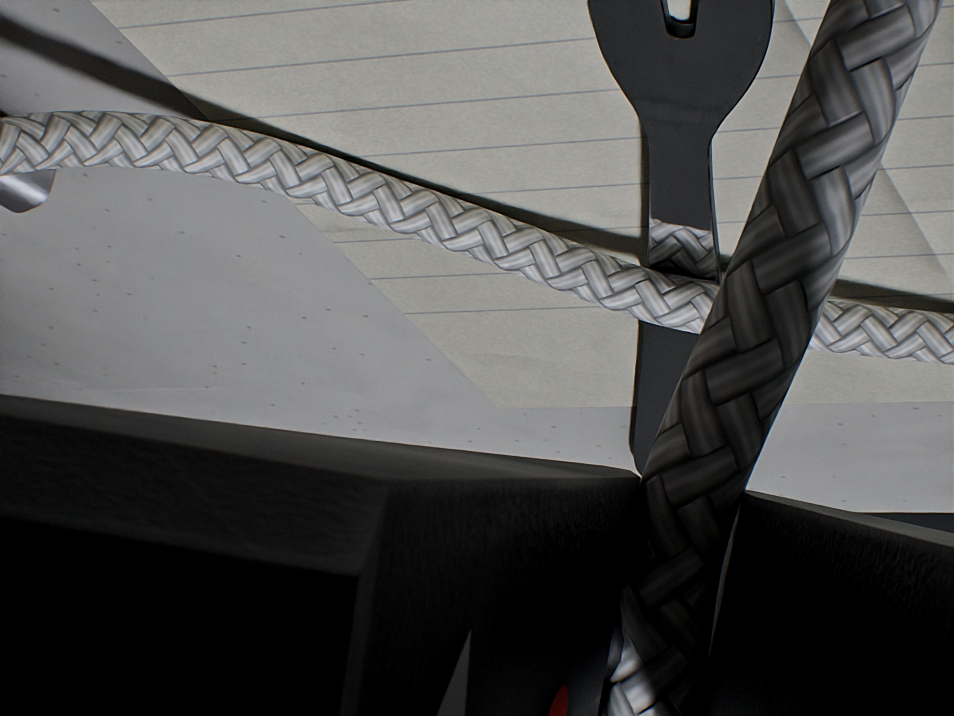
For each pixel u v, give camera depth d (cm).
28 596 5.7
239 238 27.0
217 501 5.9
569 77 22.5
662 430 12.6
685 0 21.0
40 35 23.6
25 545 5.7
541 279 24.9
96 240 27.7
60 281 28.9
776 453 29.8
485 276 26.7
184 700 5.8
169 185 26.1
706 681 13.0
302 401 31.0
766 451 29.8
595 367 28.4
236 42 23.0
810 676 10.6
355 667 6.1
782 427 29.1
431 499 6.8
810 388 27.8
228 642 5.7
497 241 24.8
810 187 12.2
